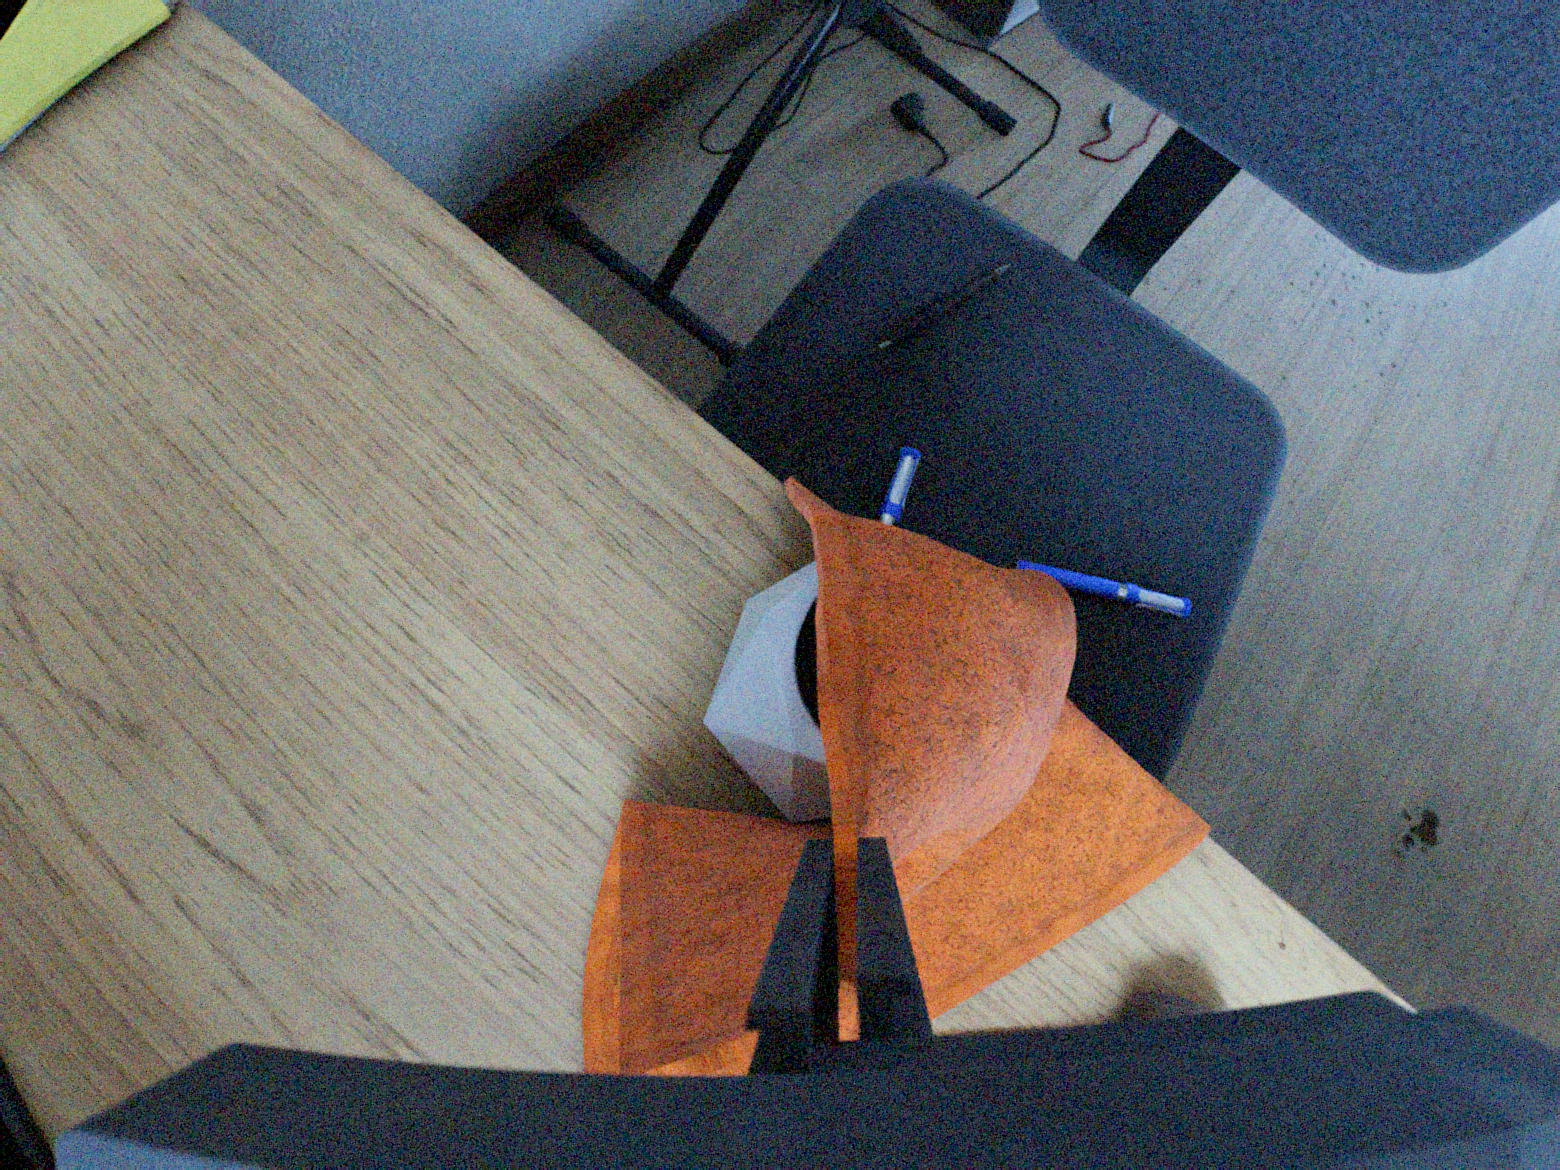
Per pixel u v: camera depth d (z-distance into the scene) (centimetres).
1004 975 31.7
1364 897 116.8
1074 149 136.5
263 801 28.2
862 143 128.4
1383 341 141.3
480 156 100.6
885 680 18.3
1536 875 124.1
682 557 33.2
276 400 31.4
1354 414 135.9
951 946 31.5
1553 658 134.4
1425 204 54.1
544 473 32.9
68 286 30.4
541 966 29.0
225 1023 26.1
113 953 25.7
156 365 30.6
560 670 31.4
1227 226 139.5
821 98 129.0
